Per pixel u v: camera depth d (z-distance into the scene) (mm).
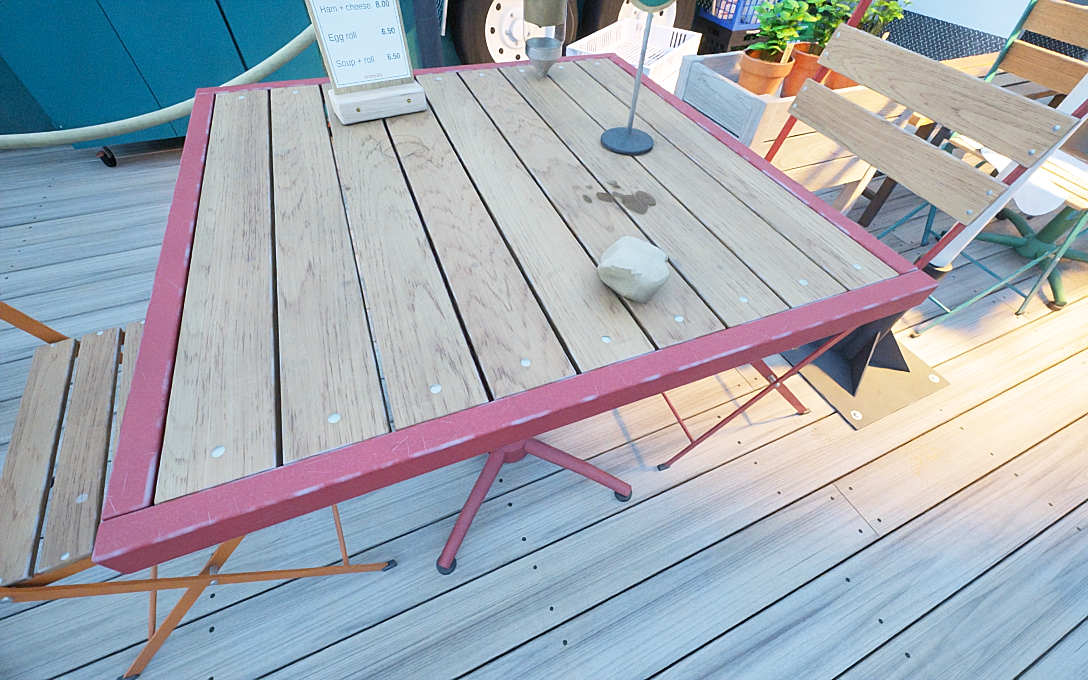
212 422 303
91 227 1592
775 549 981
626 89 723
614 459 1103
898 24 3361
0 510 521
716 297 408
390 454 293
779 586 933
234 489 273
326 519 978
